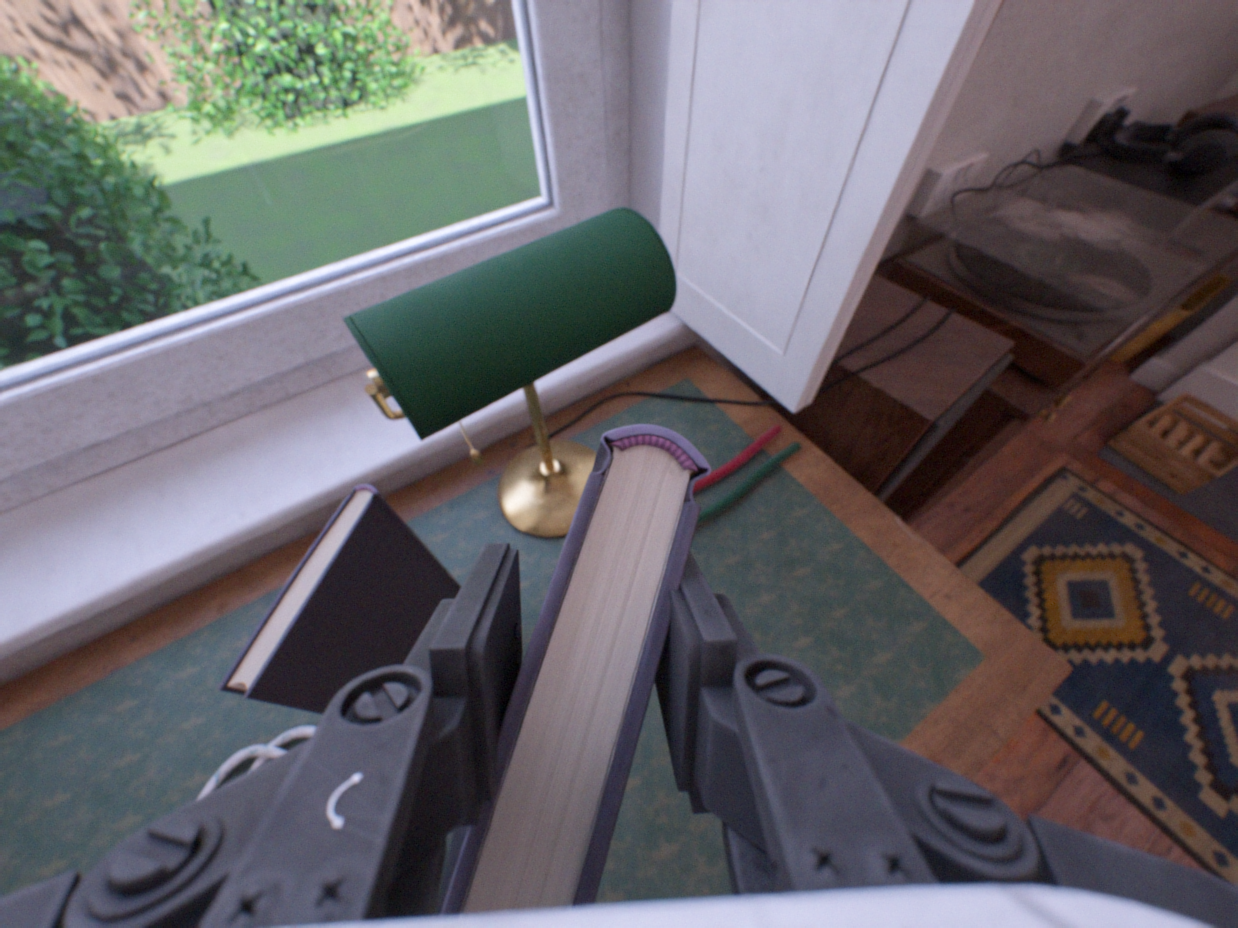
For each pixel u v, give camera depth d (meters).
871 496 0.623
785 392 0.597
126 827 0.434
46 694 0.505
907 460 0.686
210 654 0.524
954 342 0.692
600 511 0.087
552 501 0.605
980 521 1.418
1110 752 1.062
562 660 0.083
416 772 0.051
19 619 0.482
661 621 0.082
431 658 0.064
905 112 0.342
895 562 0.567
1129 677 1.151
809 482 0.638
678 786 0.075
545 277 0.338
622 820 0.428
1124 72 1.053
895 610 0.533
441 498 0.638
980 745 0.455
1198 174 0.927
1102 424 1.624
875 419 0.677
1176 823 0.985
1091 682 1.147
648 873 0.406
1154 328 1.651
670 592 0.082
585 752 0.081
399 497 0.641
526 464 0.645
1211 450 1.499
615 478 0.088
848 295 0.459
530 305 0.331
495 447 0.688
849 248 0.429
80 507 0.561
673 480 0.089
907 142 0.350
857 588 0.549
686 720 0.071
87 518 0.552
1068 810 1.008
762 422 0.703
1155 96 1.252
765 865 0.060
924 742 0.458
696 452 0.087
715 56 0.454
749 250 0.535
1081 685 1.143
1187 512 1.419
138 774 0.458
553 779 0.080
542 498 0.606
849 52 0.354
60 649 0.545
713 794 0.065
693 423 0.704
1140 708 1.111
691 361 0.785
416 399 0.304
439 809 0.061
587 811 0.080
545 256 0.346
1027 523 1.403
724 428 0.697
